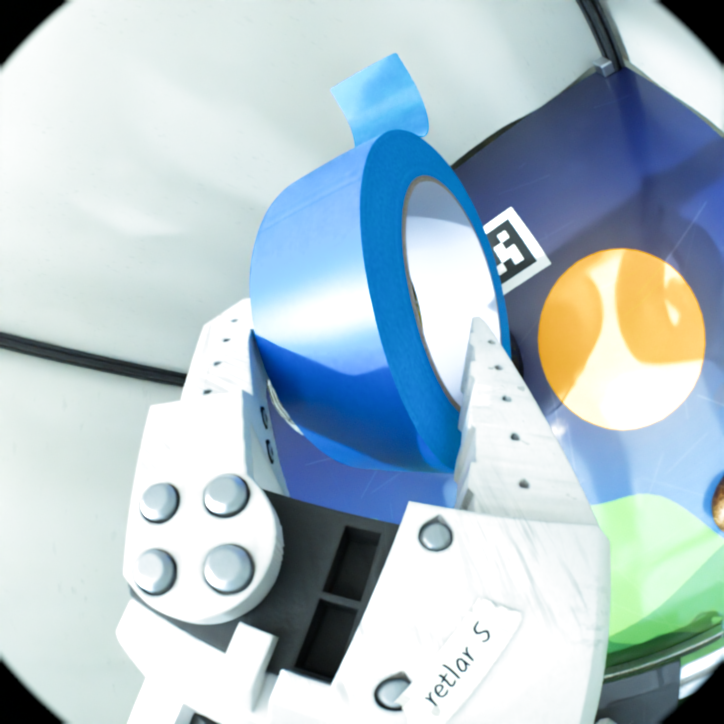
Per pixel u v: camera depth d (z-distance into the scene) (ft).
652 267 0.684
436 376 0.276
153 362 1.826
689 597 0.428
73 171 0.765
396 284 0.242
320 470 1.407
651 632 0.464
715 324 0.542
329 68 0.796
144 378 1.816
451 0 0.597
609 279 0.773
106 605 1.059
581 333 0.815
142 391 1.804
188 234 1.184
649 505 0.598
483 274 0.462
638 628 0.497
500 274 1.017
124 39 0.478
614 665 0.491
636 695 0.326
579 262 0.841
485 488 0.165
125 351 1.669
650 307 0.683
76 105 0.581
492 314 0.465
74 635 0.831
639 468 0.641
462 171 1.182
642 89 0.657
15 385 1.193
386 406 0.240
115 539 1.298
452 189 0.387
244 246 1.324
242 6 0.542
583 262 0.832
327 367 0.250
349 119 0.436
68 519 1.150
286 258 0.257
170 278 1.363
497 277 0.493
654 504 0.589
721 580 0.375
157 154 0.874
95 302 1.329
